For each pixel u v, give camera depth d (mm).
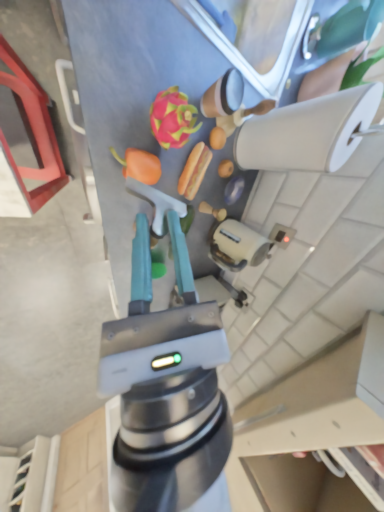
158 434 57
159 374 74
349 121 243
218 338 84
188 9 245
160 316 88
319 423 223
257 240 456
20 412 1756
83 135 421
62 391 1993
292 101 473
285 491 413
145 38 239
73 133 418
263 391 728
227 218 590
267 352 666
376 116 1189
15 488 1895
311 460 474
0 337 1155
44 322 1293
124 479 52
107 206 342
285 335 578
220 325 88
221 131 350
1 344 1189
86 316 1518
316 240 444
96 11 203
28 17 564
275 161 372
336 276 416
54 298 1225
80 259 1170
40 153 637
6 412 1629
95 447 2658
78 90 230
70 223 1001
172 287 670
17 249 921
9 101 484
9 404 1589
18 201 296
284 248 523
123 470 57
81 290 1324
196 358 79
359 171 350
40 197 382
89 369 2064
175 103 230
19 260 957
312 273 465
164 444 57
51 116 719
